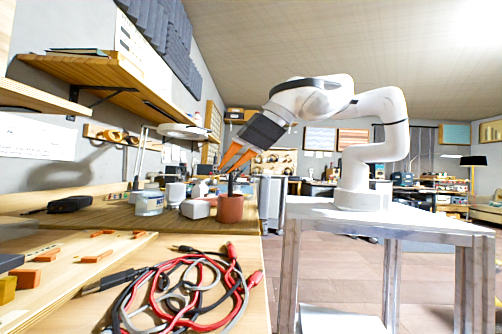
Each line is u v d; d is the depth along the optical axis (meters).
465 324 0.359
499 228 2.321
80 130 0.530
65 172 0.496
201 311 0.132
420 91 2.051
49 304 0.127
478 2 0.987
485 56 1.419
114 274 0.167
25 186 0.411
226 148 2.903
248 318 0.131
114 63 0.384
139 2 0.683
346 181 0.522
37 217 0.340
